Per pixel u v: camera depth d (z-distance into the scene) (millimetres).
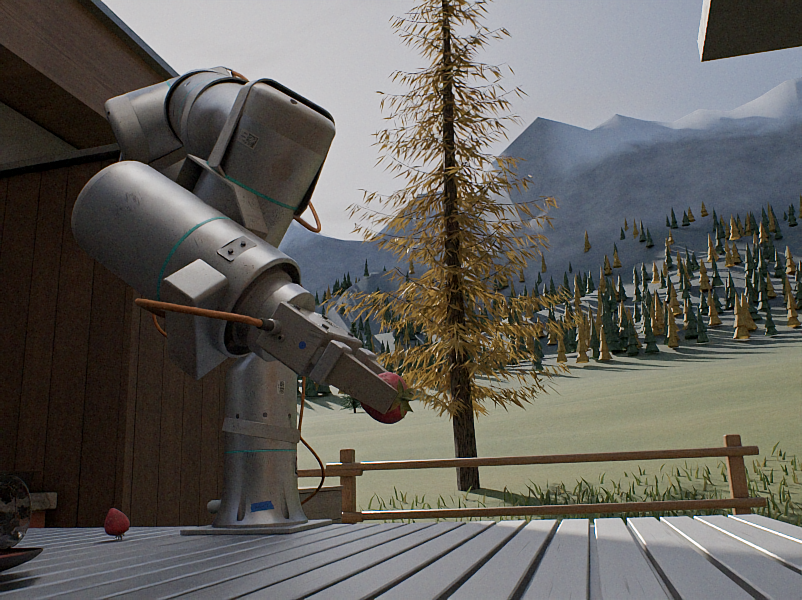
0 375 2351
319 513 3801
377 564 701
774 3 3186
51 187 2474
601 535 871
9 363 2352
